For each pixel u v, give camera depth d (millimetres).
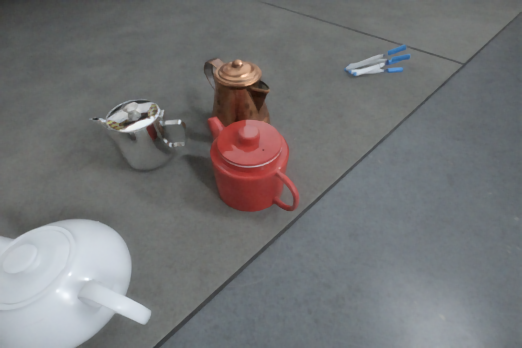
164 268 371
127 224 422
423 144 529
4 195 470
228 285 356
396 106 614
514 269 358
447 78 693
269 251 386
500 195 440
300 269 367
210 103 646
